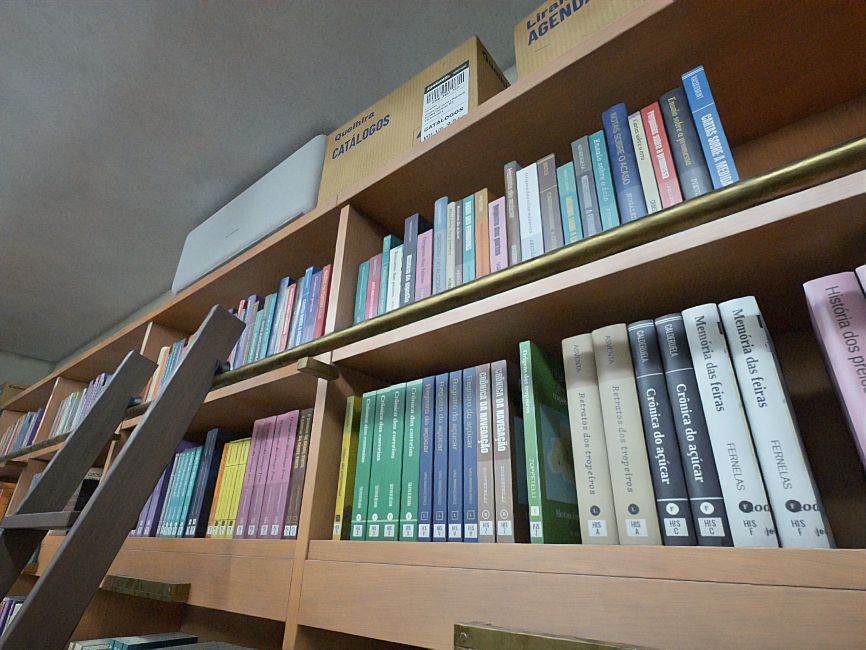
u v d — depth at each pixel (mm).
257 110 1375
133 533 1084
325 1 1095
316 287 951
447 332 658
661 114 581
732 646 340
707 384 438
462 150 784
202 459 1005
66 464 985
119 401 1090
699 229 465
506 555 474
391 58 1219
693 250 467
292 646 609
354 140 996
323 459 716
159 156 1549
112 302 2509
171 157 1551
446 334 664
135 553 972
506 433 556
